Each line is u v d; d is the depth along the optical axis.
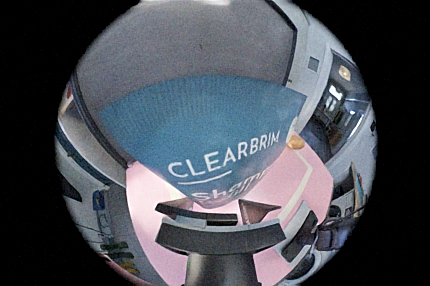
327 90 1.839
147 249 0.084
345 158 0.367
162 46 0.094
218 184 0.055
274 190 0.227
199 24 0.079
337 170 0.511
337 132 1.264
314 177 0.240
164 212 0.055
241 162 0.052
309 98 0.738
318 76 0.438
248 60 0.208
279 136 0.059
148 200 0.185
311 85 0.611
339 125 1.425
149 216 0.156
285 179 0.248
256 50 0.181
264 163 0.069
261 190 0.229
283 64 0.262
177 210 0.056
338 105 1.513
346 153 0.345
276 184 0.239
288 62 0.257
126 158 0.224
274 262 0.067
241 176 0.064
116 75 0.075
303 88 0.748
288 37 0.125
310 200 0.180
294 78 0.666
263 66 0.244
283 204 0.194
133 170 0.235
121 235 0.334
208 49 0.145
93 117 0.078
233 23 0.090
